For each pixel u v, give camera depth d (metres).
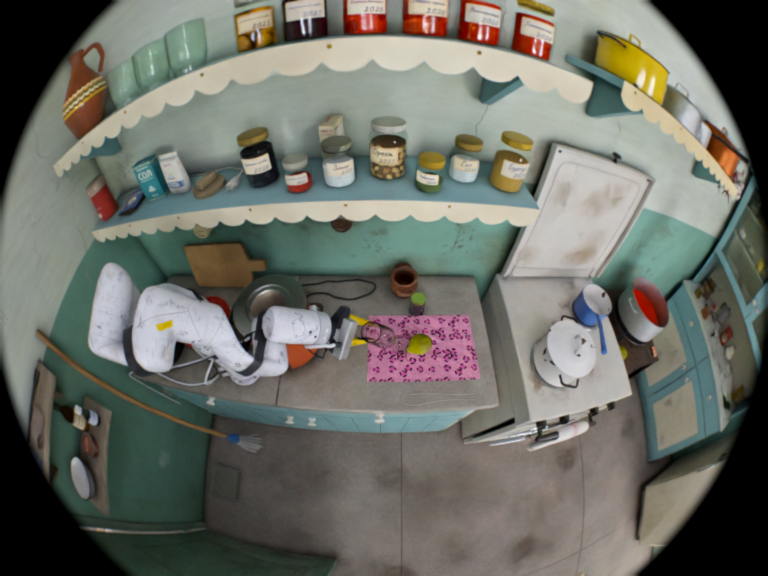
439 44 0.290
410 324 0.939
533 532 0.944
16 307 0.196
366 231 0.899
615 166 0.589
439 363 0.850
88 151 0.325
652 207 0.707
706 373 0.676
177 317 0.367
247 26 0.294
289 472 1.244
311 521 1.072
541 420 0.720
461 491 1.180
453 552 0.942
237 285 1.025
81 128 0.297
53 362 0.358
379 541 1.011
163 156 0.529
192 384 0.769
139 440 0.735
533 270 0.971
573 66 0.413
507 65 0.302
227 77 0.311
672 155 0.498
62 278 0.449
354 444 1.365
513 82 0.364
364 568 0.894
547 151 0.629
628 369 0.870
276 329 0.493
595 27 0.287
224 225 0.861
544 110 0.534
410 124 0.608
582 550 0.729
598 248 0.862
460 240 0.926
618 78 0.265
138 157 0.592
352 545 0.991
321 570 0.734
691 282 1.000
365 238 0.925
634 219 0.710
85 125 0.304
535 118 0.558
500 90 0.421
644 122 0.458
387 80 0.518
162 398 0.975
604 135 0.546
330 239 0.928
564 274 0.986
